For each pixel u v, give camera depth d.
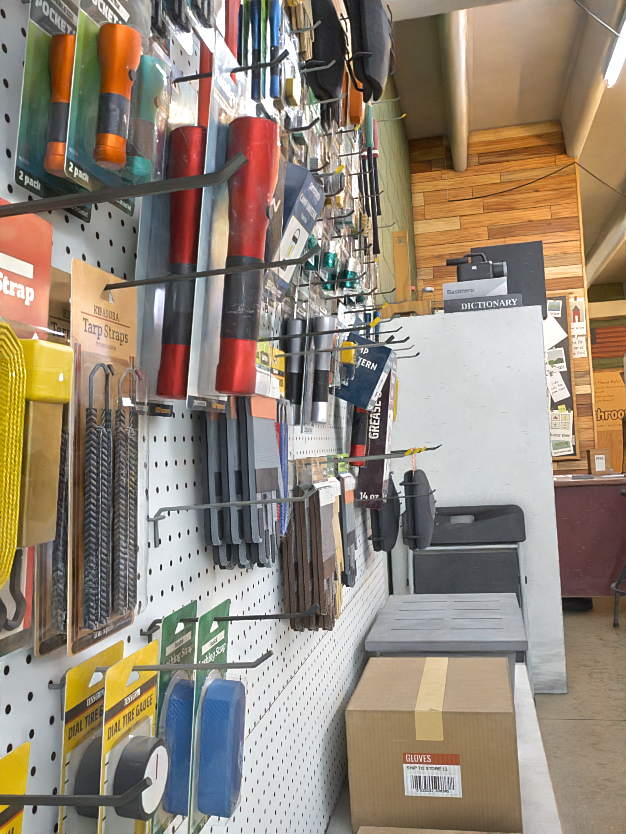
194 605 0.737
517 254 3.227
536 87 5.096
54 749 0.548
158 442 0.761
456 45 3.917
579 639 3.554
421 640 1.728
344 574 1.514
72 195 0.370
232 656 0.941
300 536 1.151
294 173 0.801
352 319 2.098
